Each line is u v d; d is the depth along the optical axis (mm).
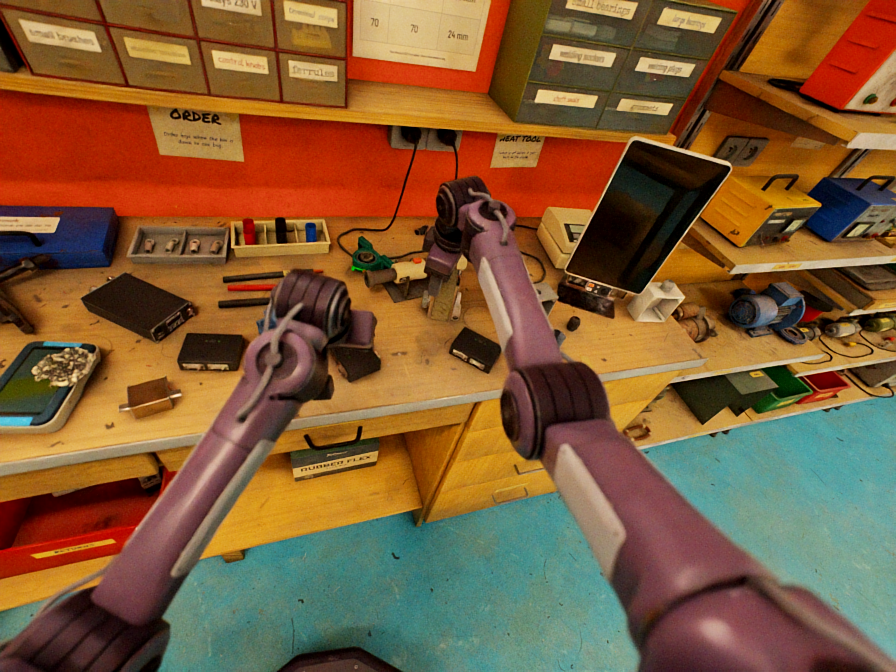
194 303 797
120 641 328
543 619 1328
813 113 876
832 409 2249
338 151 966
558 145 1119
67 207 850
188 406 655
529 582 1394
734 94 1027
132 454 626
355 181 1034
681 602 216
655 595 225
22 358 625
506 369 831
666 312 1020
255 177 957
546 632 1306
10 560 966
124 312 712
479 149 1063
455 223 616
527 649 1267
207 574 1245
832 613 203
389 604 1278
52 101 763
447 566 1381
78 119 791
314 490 1290
